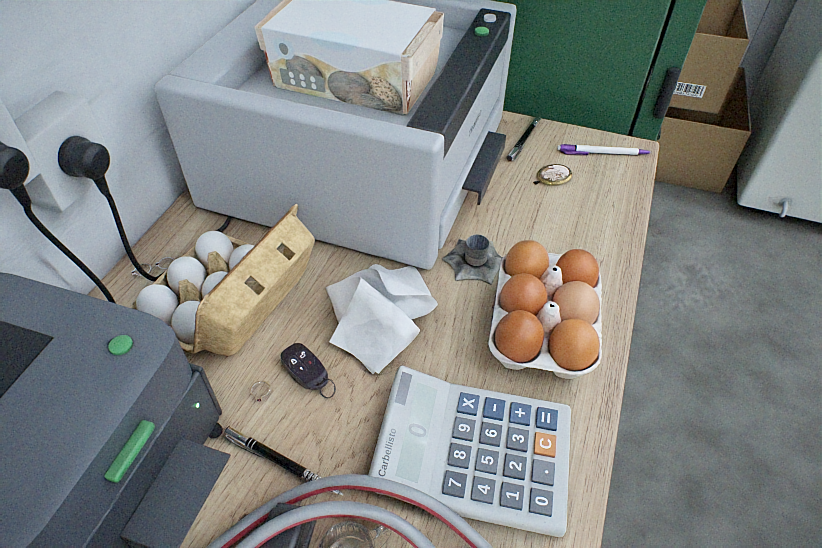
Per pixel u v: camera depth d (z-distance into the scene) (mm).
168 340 491
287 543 488
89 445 425
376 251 747
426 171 628
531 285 629
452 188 746
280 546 486
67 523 419
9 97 566
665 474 1354
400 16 699
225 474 573
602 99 980
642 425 1435
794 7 1851
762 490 1331
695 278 1748
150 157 770
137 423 471
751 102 2063
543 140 932
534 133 944
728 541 1258
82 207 685
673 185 2027
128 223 763
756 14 2010
